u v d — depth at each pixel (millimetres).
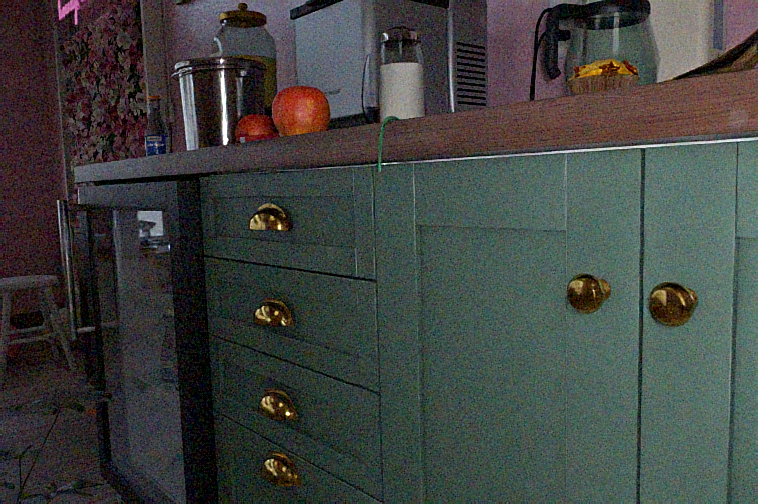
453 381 715
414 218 728
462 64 1209
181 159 1101
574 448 592
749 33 971
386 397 796
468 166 659
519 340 639
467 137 604
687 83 446
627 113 482
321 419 927
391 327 776
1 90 3907
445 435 733
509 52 1312
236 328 1089
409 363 757
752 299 471
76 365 3165
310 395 944
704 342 493
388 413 796
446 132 624
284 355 975
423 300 740
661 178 507
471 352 690
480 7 1232
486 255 662
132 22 2704
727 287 476
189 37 2431
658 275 516
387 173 756
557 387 610
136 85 2832
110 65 2925
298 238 930
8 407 2566
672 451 520
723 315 480
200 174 1129
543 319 615
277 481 978
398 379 775
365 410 831
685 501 515
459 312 699
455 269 697
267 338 1010
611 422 560
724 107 429
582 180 560
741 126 422
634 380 540
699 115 442
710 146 476
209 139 1277
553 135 532
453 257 698
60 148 3929
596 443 573
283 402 971
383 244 774
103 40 2974
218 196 1095
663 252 511
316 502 943
